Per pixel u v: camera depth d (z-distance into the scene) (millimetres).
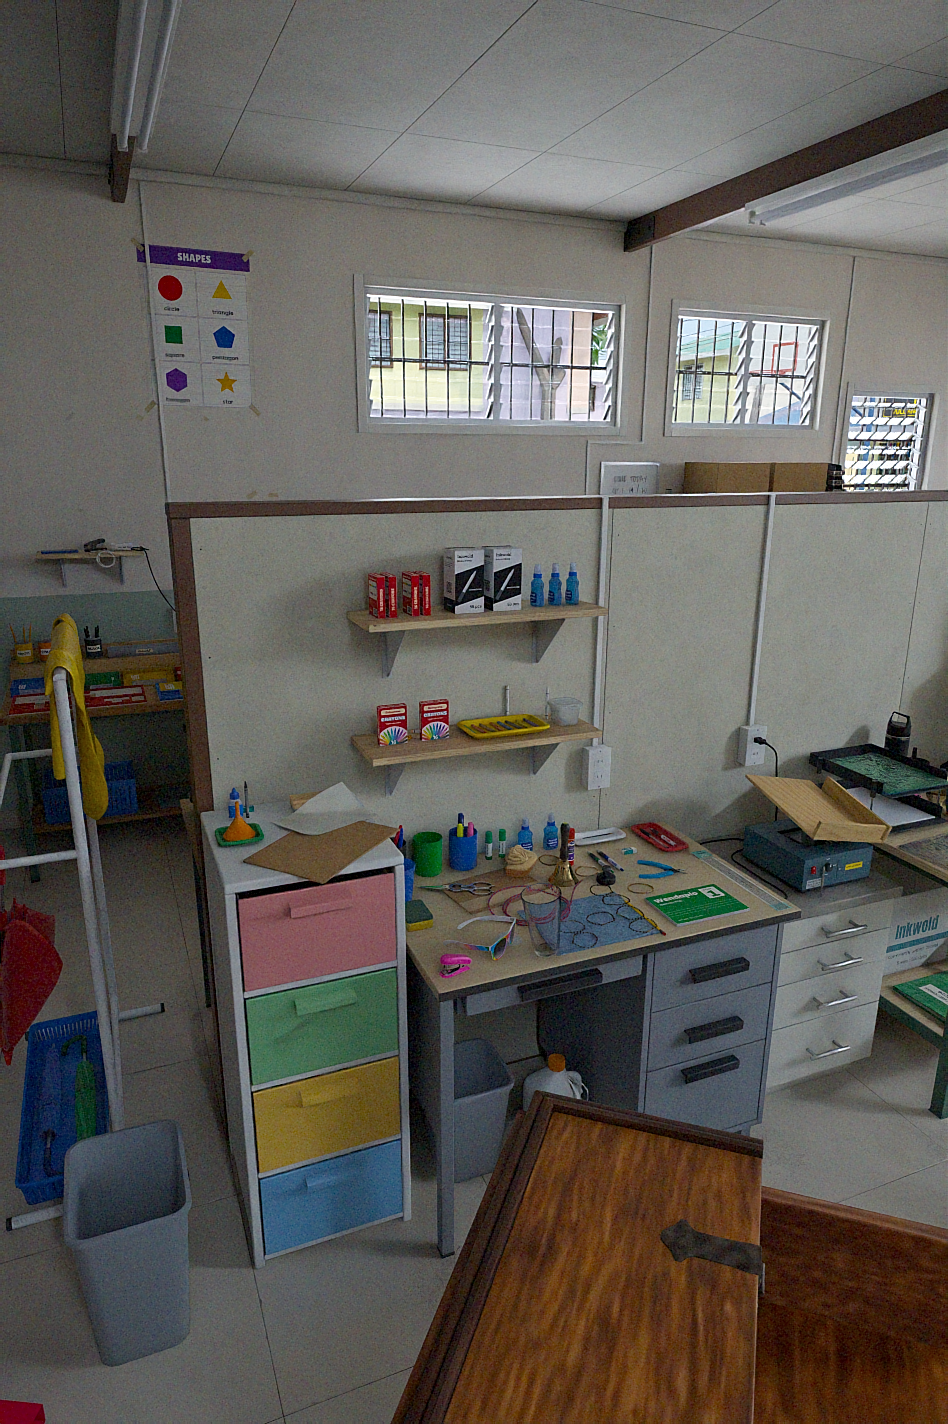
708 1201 1028
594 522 2417
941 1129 2545
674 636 2613
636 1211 1014
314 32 2686
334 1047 2014
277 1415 1783
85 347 4106
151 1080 2729
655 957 2131
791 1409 1012
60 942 3491
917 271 5729
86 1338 1936
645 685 2620
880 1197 2311
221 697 2160
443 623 2112
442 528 2259
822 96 3157
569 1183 1052
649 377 5214
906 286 5727
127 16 2216
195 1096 2663
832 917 2479
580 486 5231
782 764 2905
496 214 4609
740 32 2675
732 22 2613
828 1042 2614
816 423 5756
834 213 4696
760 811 2922
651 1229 990
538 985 2001
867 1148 2474
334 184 4220
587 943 2064
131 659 4353
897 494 2785
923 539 2882
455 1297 907
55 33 2700
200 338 4273
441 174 4061
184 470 4401
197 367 4301
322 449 4623
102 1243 1752
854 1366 1060
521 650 2435
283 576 2140
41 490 4190
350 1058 2037
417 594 2136
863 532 2778
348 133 3541
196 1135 2511
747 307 5323
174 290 4180
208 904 2244
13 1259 2125
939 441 6167
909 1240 1057
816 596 2775
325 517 2141
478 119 3386
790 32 2674
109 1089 2199
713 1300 908
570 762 2591
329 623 2213
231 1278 2078
